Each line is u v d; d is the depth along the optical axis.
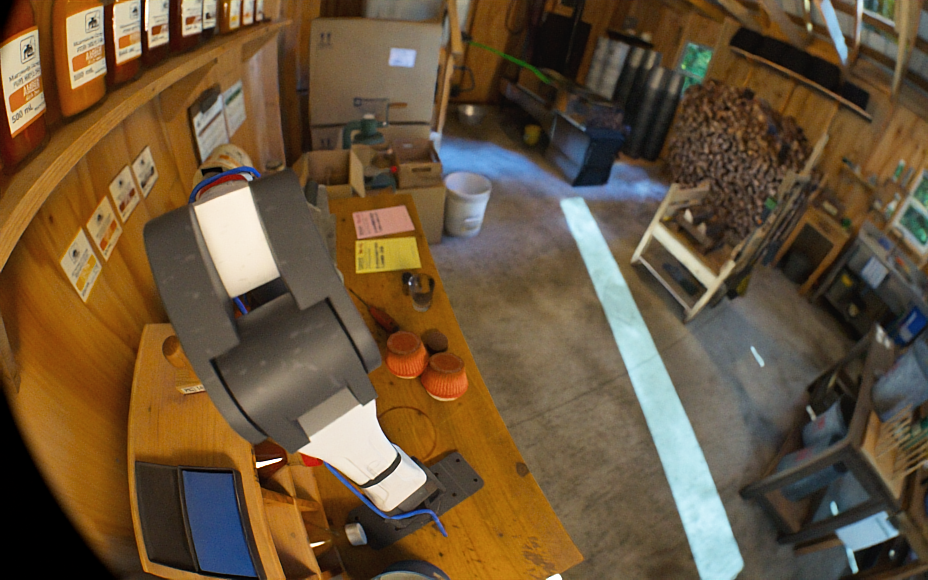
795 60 2.490
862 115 2.032
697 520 0.839
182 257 0.081
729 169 3.170
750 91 2.856
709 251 1.893
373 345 0.140
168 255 0.076
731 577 0.539
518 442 1.122
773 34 2.847
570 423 1.242
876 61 1.779
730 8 2.507
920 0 0.741
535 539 0.285
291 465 0.265
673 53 4.335
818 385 1.389
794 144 2.674
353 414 0.140
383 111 1.819
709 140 3.338
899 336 1.525
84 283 0.113
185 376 0.157
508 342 1.555
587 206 2.900
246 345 0.096
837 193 2.563
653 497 0.955
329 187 0.889
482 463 0.377
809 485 0.699
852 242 2.327
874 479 0.384
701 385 1.519
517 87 3.895
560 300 1.885
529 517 0.315
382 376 0.453
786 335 1.980
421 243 0.745
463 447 0.392
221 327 0.087
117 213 0.211
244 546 0.073
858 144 2.260
